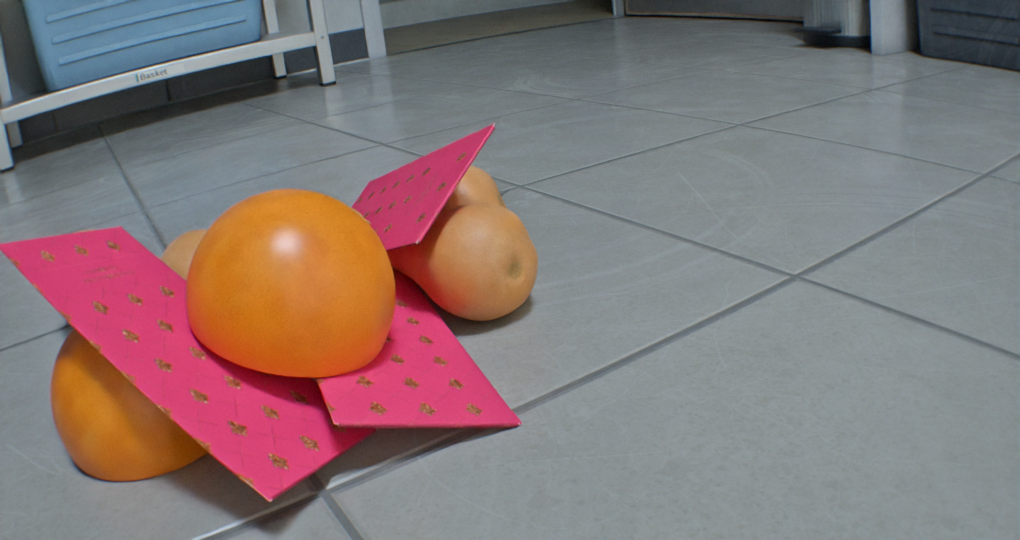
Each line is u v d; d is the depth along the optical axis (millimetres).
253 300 300
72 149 1321
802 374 339
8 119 1213
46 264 309
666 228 538
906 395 308
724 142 750
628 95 1047
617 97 1041
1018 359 315
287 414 312
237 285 301
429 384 342
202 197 789
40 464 327
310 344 308
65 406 303
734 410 320
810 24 1431
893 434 285
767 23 1906
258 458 277
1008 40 1053
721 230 523
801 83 1031
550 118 949
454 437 327
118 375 303
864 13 1331
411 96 1259
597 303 437
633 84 1132
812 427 300
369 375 335
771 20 1984
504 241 402
